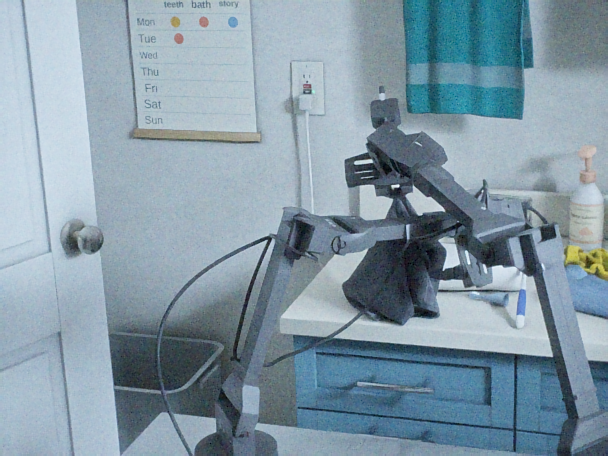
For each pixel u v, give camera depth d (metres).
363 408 2.155
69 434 2.399
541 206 2.465
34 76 2.175
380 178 1.948
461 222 1.717
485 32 2.312
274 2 2.525
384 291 2.053
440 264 2.122
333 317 2.104
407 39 2.371
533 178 2.475
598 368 1.999
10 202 2.184
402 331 2.058
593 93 2.386
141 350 2.849
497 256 1.632
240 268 2.743
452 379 2.094
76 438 2.404
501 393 2.066
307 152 2.581
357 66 2.514
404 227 1.767
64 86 2.231
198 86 2.628
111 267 2.845
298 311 2.137
